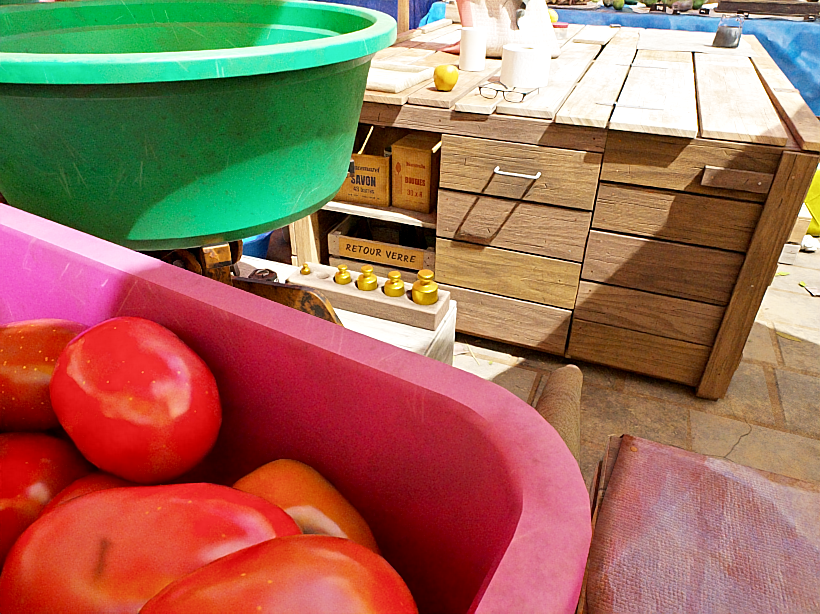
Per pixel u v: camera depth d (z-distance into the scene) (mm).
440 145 1747
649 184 1442
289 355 203
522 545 133
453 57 2086
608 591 340
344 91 365
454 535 181
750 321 1500
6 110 294
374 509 205
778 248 1390
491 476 163
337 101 363
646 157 1414
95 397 187
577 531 137
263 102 318
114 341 197
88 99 284
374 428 193
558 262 1637
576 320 1706
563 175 1511
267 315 212
